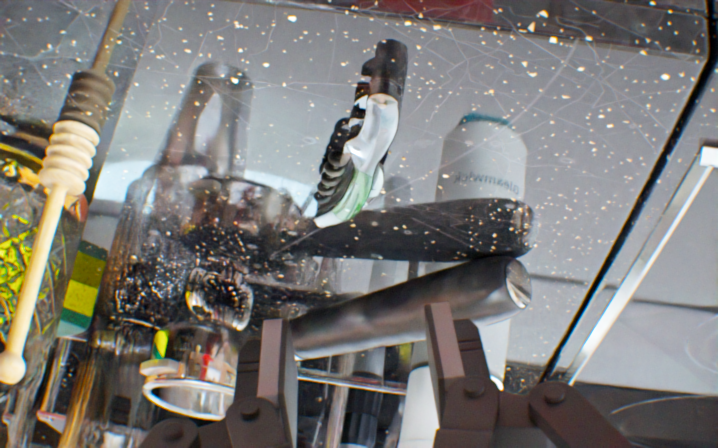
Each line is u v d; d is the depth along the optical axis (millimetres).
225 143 390
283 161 396
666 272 421
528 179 376
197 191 436
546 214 400
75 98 376
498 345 561
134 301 601
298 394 727
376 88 319
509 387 637
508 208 401
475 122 345
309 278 511
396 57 317
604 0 298
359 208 395
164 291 572
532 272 457
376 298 467
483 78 319
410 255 461
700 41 290
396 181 395
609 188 371
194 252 505
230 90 352
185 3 308
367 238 452
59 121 396
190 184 430
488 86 323
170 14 314
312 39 315
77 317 578
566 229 410
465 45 304
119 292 590
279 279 520
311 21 306
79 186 388
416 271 478
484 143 357
